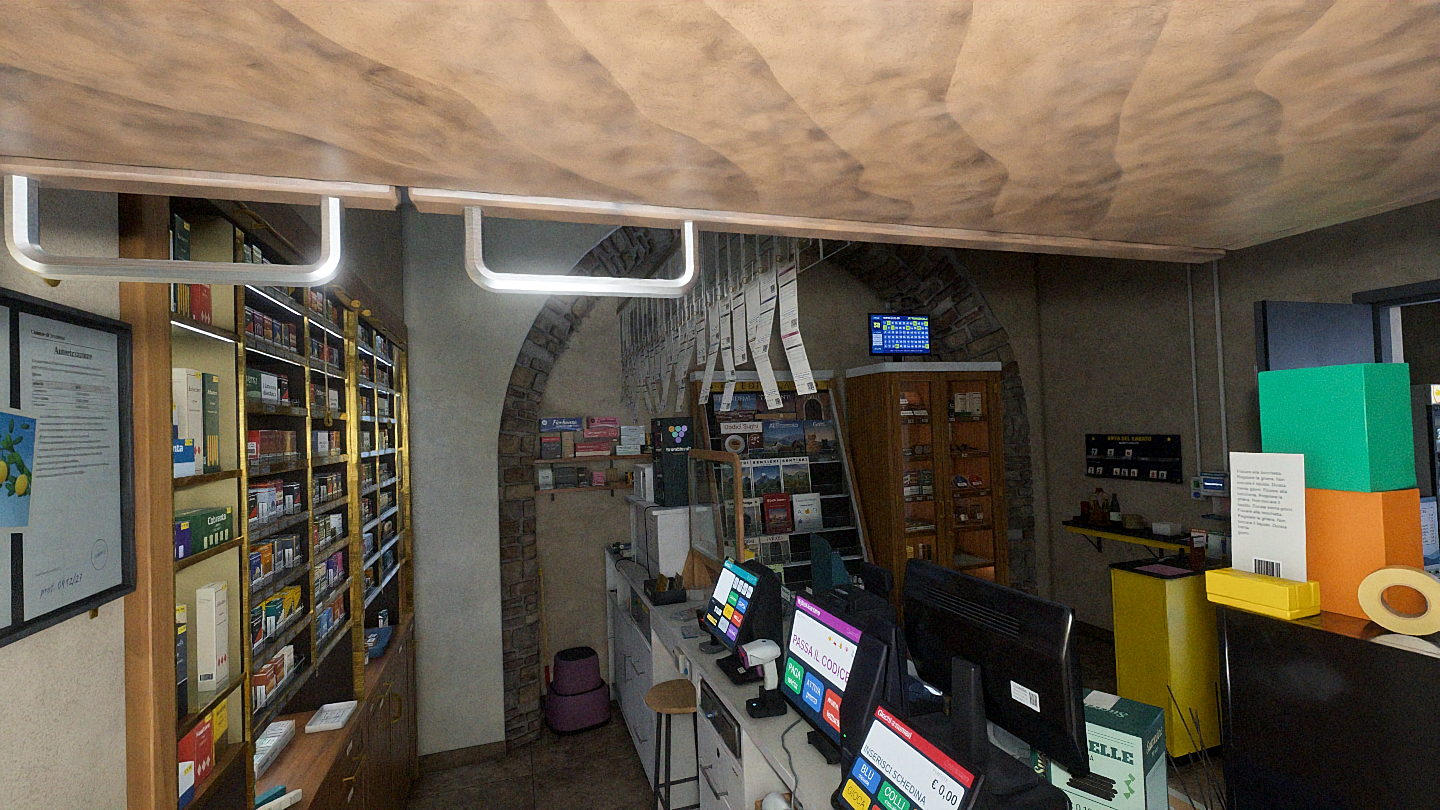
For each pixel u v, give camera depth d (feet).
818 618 5.170
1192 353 14.039
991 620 3.451
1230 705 2.814
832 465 14.772
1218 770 10.365
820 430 14.931
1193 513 14.155
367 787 7.401
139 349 3.126
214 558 4.413
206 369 4.434
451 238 11.601
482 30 0.530
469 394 11.610
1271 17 0.552
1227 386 13.412
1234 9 0.539
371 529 8.905
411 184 0.850
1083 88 0.661
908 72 0.619
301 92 0.615
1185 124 0.754
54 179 0.762
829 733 4.668
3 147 0.705
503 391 11.799
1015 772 3.396
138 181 0.777
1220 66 0.628
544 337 12.394
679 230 13.509
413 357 11.336
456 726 11.358
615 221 0.991
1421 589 2.367
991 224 1.121
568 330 13.555
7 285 2.361
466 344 11.623
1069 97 0.679
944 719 4.077
